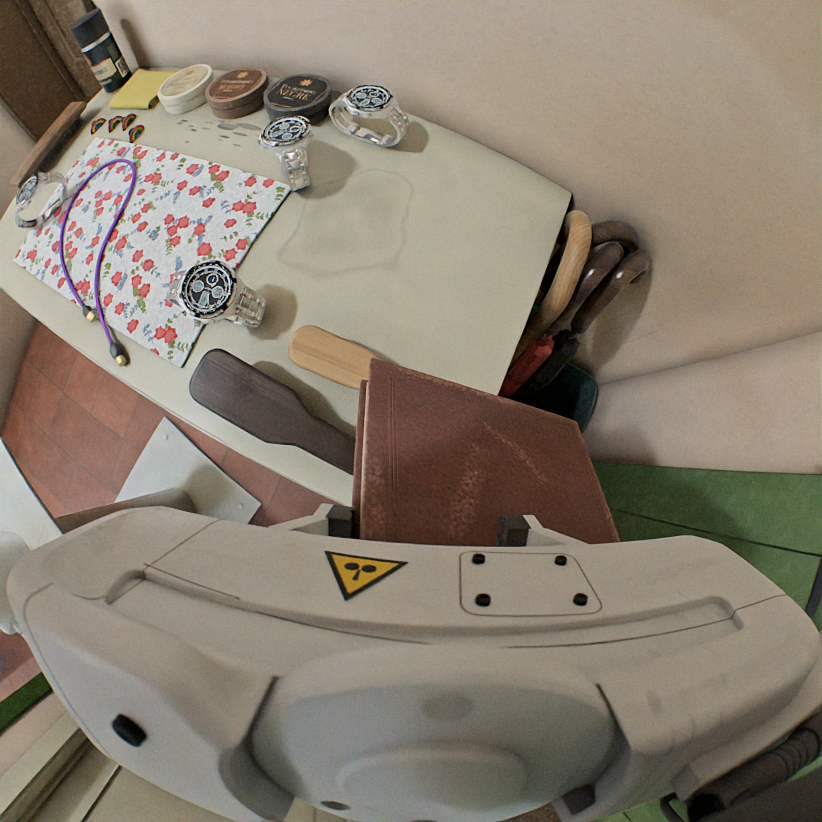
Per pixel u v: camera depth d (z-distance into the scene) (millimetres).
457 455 178
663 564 81
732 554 79
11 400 889
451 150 336
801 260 225
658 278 409
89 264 260
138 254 271
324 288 302
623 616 62
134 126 280
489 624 63
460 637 62
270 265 296
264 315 292
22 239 243
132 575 61
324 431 263
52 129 220
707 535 351
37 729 226
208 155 294
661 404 589
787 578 211
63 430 943
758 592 57
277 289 295
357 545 93
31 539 329
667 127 212
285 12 212
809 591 177
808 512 220
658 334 524
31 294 245
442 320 315
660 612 62
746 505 311
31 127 432
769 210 211
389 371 201
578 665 51
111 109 274
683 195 271
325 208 308
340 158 316
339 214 310
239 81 274
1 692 582
